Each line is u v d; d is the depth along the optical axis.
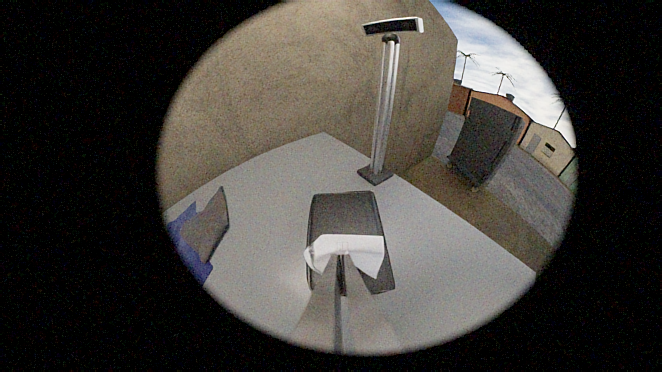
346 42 0.279
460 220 0.199
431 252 0.153
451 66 0.795
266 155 0.352
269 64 0.199
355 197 0.216
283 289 0.083
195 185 0.186
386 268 0.120
